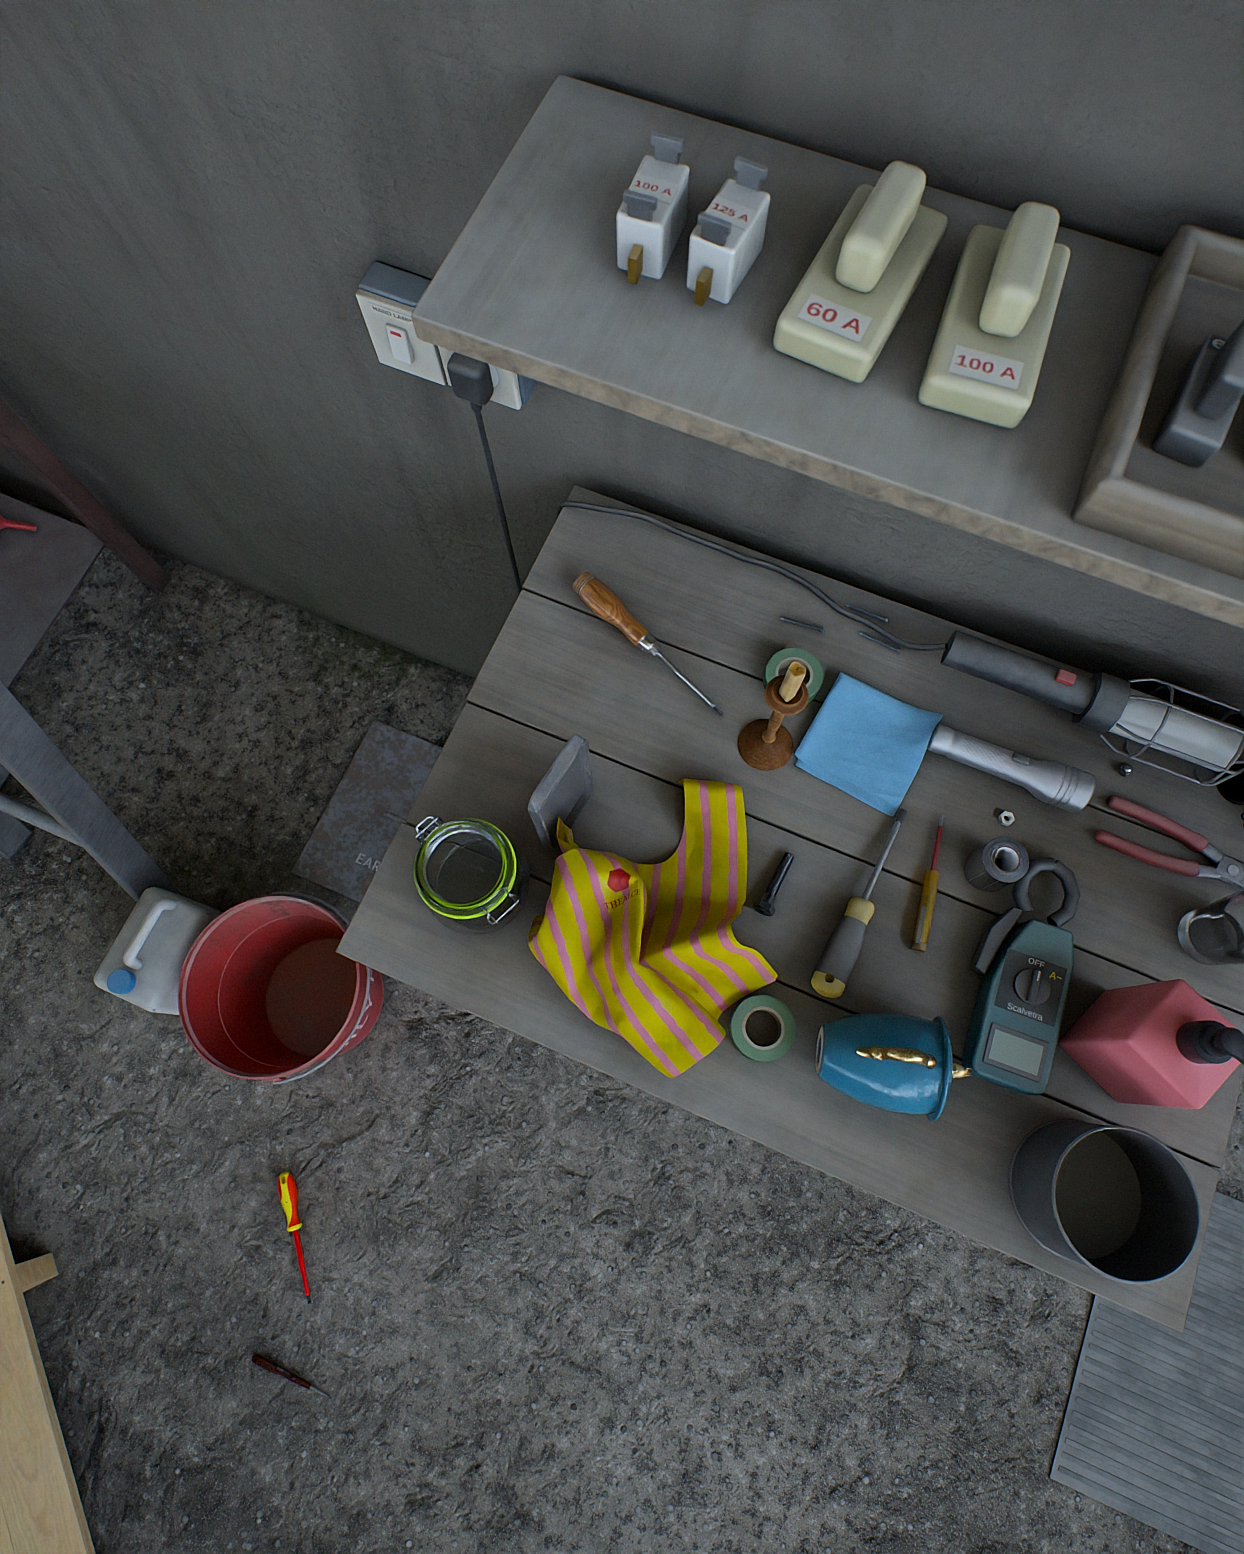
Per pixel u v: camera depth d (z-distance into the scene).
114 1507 1.479
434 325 0.555
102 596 1.967
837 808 0.929
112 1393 1.527
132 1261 1.585
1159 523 0.484
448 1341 1.544
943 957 0.885
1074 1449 1.486
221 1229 1.599
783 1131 0.839
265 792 1.834
